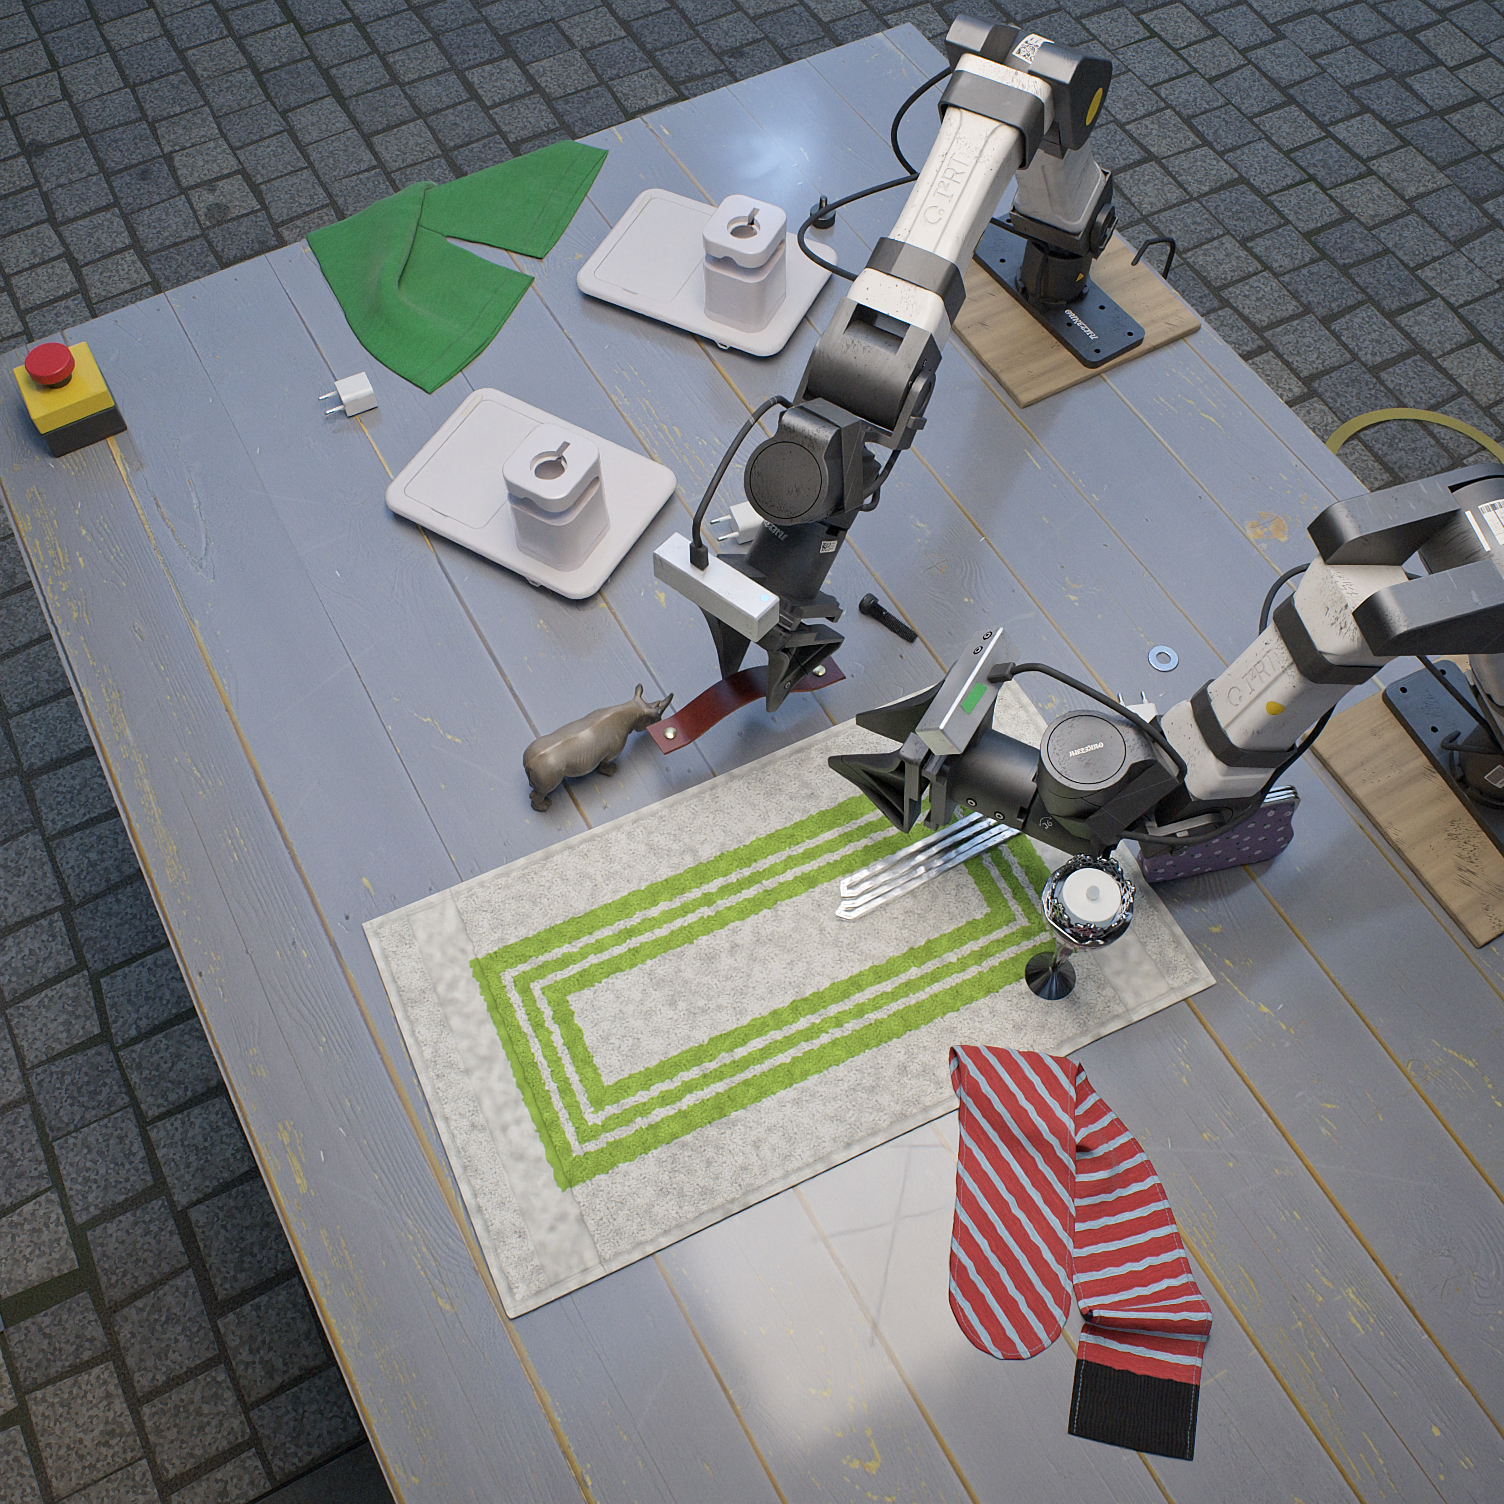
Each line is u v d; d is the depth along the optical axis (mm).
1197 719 927
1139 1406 919
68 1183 1721
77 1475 1564
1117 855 1104
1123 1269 960
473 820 1122
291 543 1250
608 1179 986
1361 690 1182
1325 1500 894
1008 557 1245
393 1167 993
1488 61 2763
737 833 1113
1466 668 1182
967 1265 960
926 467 1293
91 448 1301
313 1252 965
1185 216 2536
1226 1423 916
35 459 1295
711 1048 1031
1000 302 1380
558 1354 935
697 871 1097
